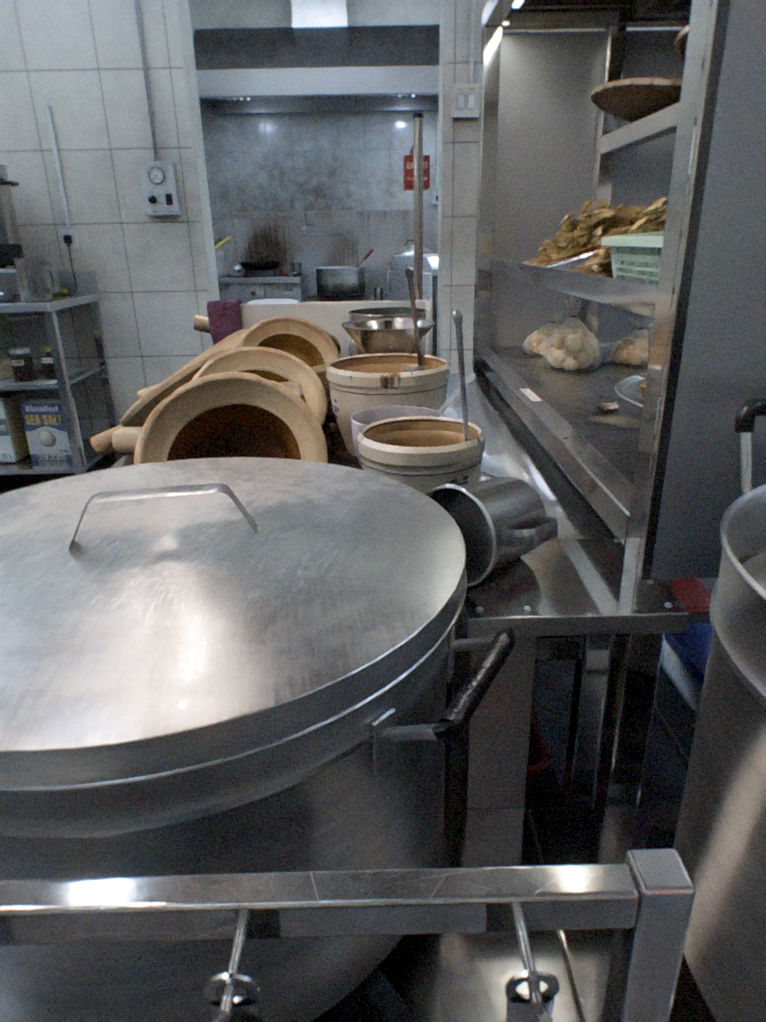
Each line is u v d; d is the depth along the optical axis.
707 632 1.417
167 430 0.842
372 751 0.422
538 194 1.671
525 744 0.717
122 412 3.495
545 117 1.610
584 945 0.603
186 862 0.380
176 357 3.397
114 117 3.009
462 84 2.947
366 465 0.815
